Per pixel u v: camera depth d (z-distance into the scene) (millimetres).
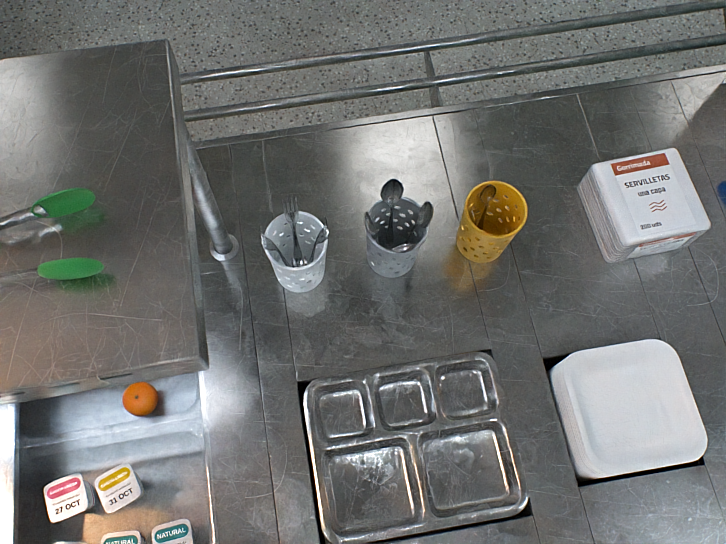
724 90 1356
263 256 1220
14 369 624
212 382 1139
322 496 1038
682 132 1321
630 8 2518
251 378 1142
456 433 1097
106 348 632
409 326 1177
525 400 1135
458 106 1337
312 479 1174
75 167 698
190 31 2459
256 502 1073
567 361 1107
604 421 1108
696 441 1070
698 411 1082
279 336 1168
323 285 1202
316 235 1151
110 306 646
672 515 1075
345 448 1070
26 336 635
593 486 1088
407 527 1024
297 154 1294
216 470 1089
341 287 1201
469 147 1304
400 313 1185
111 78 737
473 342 1169
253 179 1274
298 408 1125
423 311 1187
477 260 1209
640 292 1205
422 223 1100
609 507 1078
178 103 754
